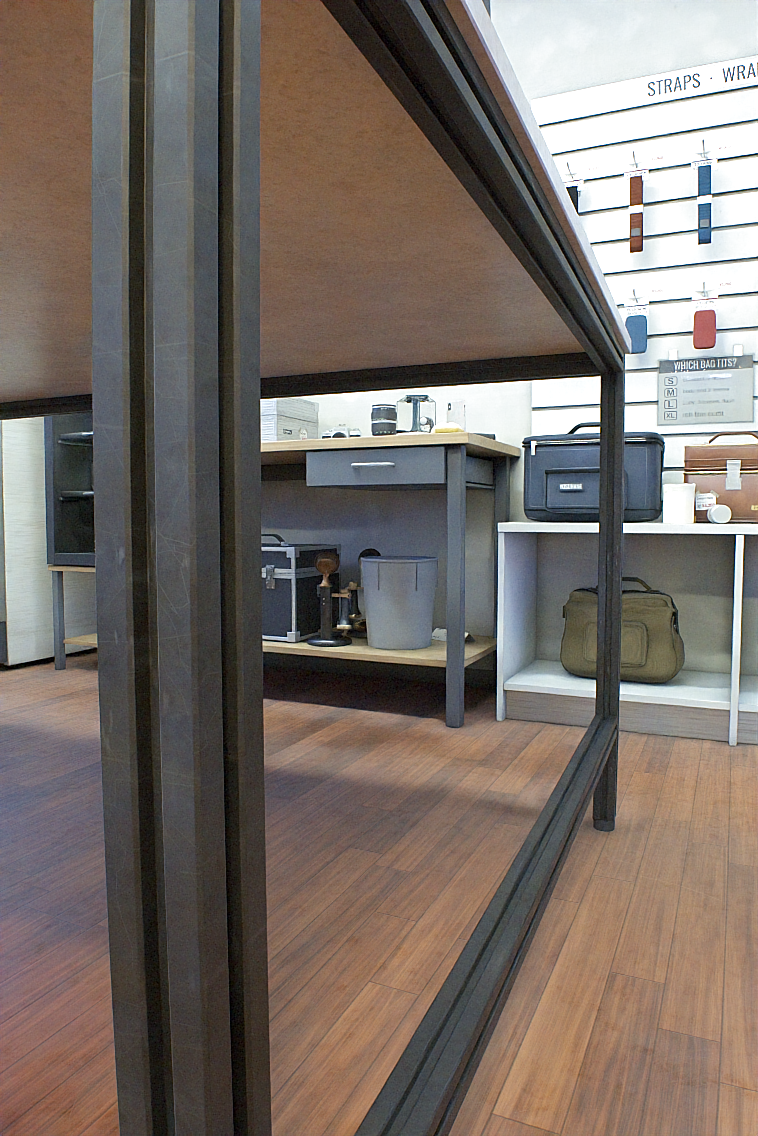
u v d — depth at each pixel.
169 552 0.227
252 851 0.256
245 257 0.244
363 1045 0.825
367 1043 0.829
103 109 0.229
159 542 0.228
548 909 1.121
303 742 1.971
